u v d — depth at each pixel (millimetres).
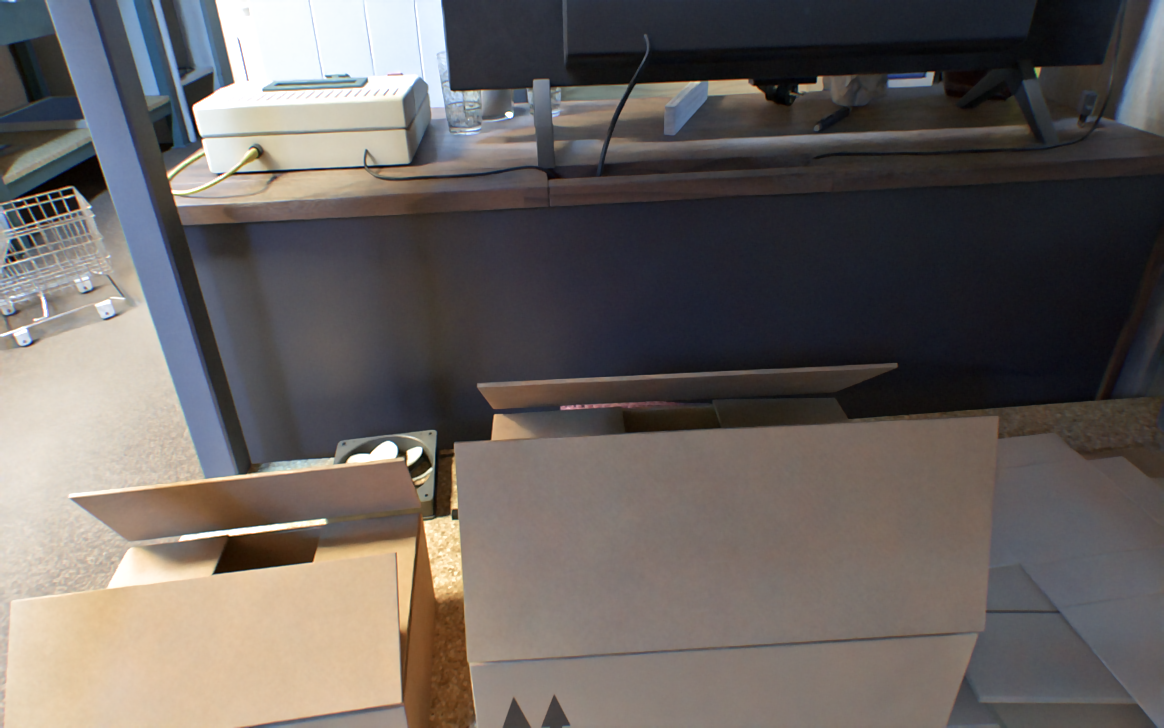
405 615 507
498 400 559
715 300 857
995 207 834
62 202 2339
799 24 822
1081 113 904
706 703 432
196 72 3079
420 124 903
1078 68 1040
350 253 789
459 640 616
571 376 889
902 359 922
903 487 393
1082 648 561
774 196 803
